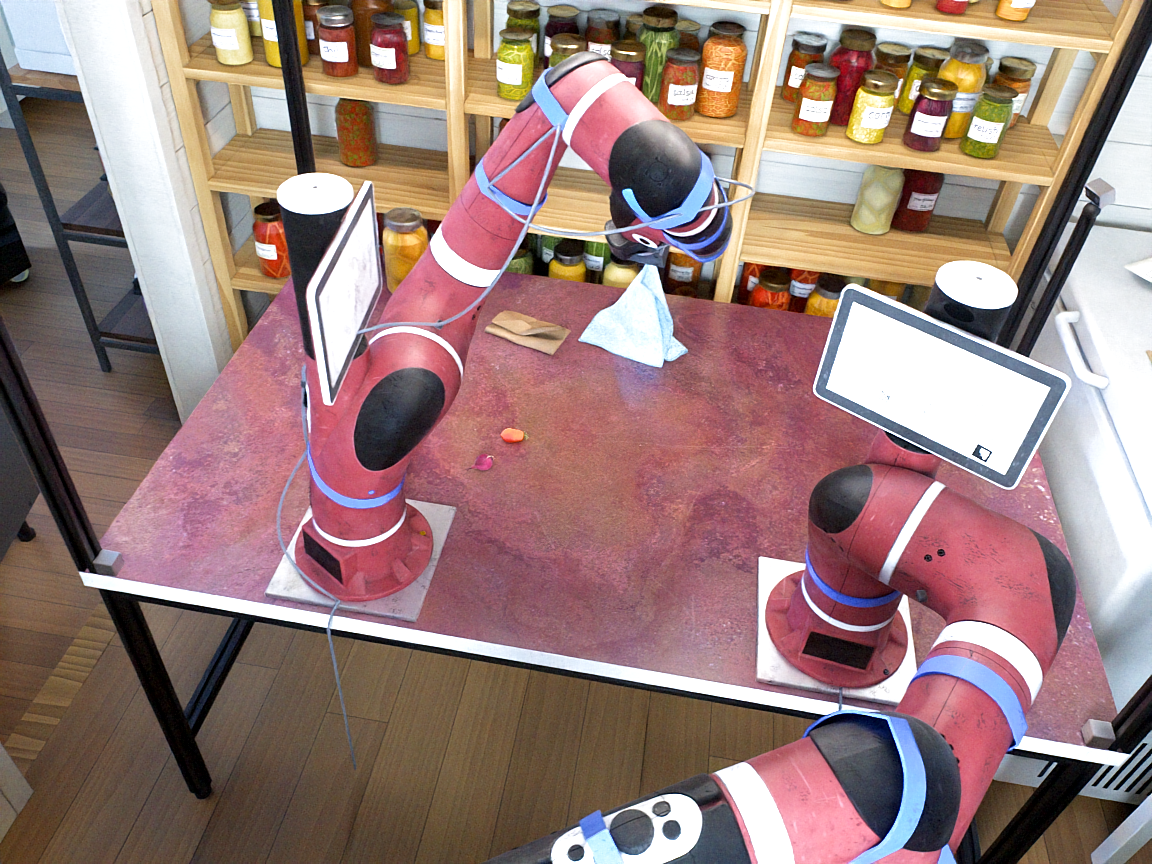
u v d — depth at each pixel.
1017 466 1.034
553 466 1.623
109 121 1.974
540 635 1.362
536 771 1.979
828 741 0.696
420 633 1.360
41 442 1.221
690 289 2.315
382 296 1.969
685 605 1.419
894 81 1.821
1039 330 1.726
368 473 1.224
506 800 1.928
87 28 1.844
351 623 1.371
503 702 2.095
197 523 1.479
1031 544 1.018
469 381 1.780
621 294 2.029
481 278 1.275
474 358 1.833
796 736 2.077
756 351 1.906
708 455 1.668
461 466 1.609
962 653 0.937
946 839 0.702
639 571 1.462
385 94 1.945
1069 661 1.386
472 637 1.353
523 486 1.583
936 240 2.154
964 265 0.999
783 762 0.689
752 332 1.954
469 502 1.548
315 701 2.069
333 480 1.252
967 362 1.009
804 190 2.259
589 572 1.454
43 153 3.828
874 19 1.704
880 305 1.040
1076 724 1.307
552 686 2.133
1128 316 1.837
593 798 1.943
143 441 2.635
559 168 2.303
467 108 1.937
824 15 1.713
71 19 1.837
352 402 1.202
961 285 0.969
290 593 1.378
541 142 1.113
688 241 1.262
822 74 1.830
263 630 2.197
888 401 1.098
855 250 2.098
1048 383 0.963
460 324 1.296
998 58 1.999
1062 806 1.406
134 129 1.977
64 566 2.299
